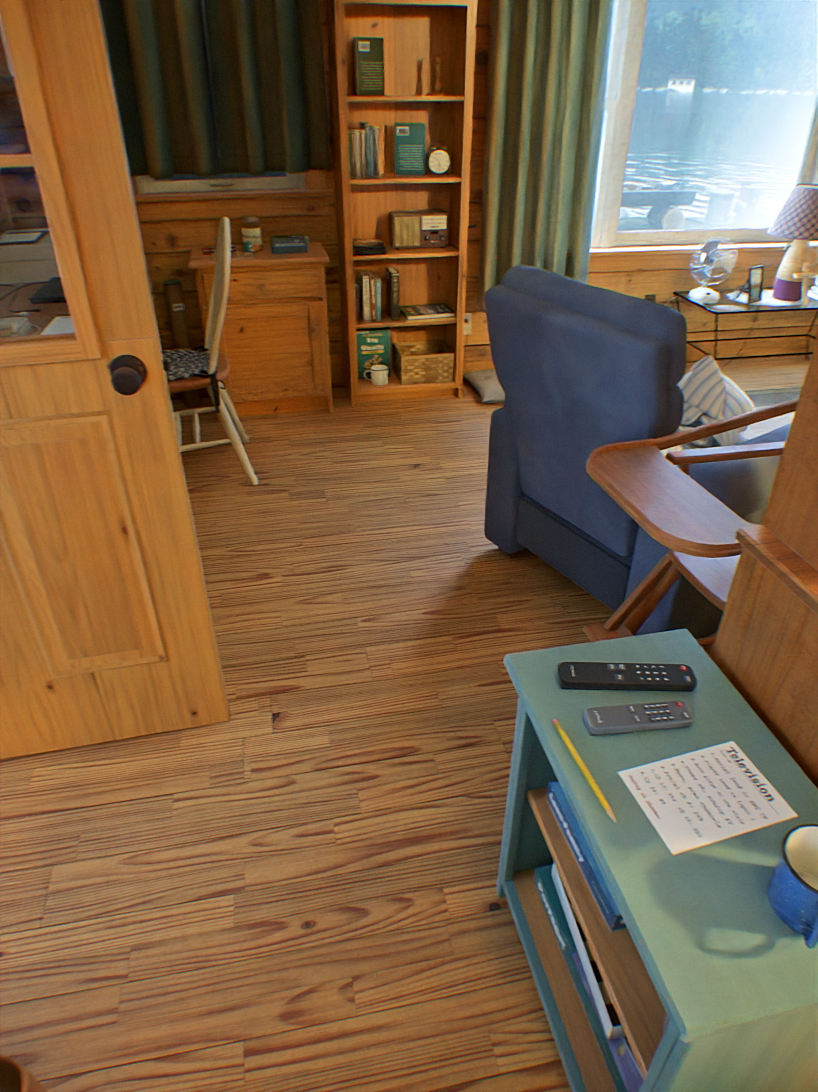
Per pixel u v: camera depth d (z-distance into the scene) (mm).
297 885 1492
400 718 1886
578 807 897
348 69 3099
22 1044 1233
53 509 1442
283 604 2294
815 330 4319
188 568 1593
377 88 3066
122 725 1784
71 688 1688
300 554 2534
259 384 3427
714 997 704
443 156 3213
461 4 2838
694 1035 681
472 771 1741
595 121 3299
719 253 3653
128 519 1494
